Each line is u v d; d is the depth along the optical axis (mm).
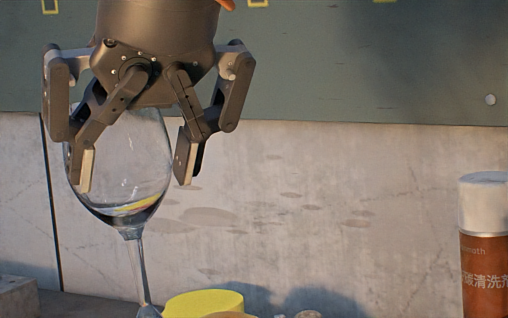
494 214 1157
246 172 1505
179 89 759
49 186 1714
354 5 1344
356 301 1450
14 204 1765
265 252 1515
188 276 1598
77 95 1619
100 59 735
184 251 1593
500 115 1271
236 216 1529
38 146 1709
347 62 1365
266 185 1491
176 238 1596
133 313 1588
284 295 1512
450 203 1348
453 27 1280
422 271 1388
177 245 1597
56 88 735
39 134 1703
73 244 1711
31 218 1750
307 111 1411
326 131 1423
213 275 1572
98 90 774
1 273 1814
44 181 1718
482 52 1267
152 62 750
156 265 1627
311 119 1410
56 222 1722
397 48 1324
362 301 1445
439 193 1353
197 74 768
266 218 1502
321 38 1378
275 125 1464
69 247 1717
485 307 1179
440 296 1381
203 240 1569
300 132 1445
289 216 1481
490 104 1273
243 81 783
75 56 735
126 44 718
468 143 1319
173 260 1607
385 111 1350
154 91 764
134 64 745
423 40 1304
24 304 1587
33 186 1733
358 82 1362
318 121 1426
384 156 1384
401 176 1377
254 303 1543
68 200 1698
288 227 1485
